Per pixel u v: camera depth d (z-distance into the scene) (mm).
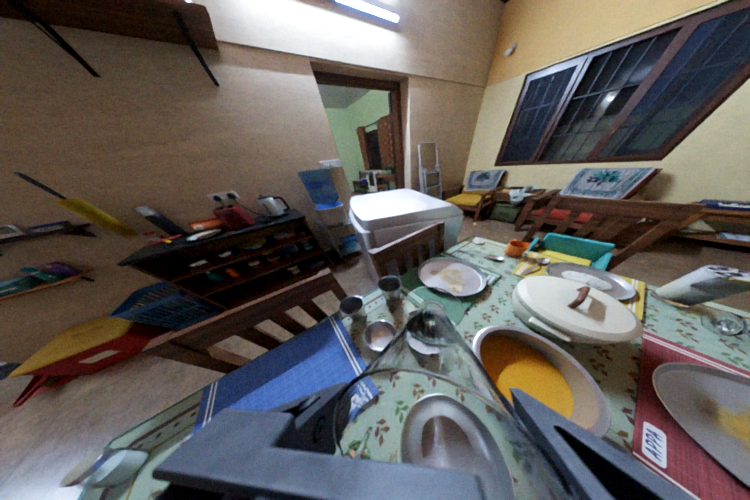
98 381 1002
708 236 1393
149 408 850
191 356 372
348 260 1909
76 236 942
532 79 1773
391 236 887
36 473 691
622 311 327
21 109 691
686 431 241
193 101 919
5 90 657
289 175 1380
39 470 698
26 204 808
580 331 310
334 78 1293
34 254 897
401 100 1672
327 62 1139
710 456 228
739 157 1232
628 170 1544
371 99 3521
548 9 1465
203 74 891
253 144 1152
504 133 2179
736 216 1227
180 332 351
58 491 642
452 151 2383
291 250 1619
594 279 502
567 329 320
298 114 1201
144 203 1018
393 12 1184
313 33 1025
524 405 64
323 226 1515
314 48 1061
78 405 899
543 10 1485
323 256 1917
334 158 1510
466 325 442
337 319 498
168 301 1103
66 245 939
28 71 662
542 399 270
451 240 1032
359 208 993
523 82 1824
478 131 2386
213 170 1110
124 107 816
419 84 1584
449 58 1601
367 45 1202
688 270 1237
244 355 1042
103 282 1103
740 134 1189
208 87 922
